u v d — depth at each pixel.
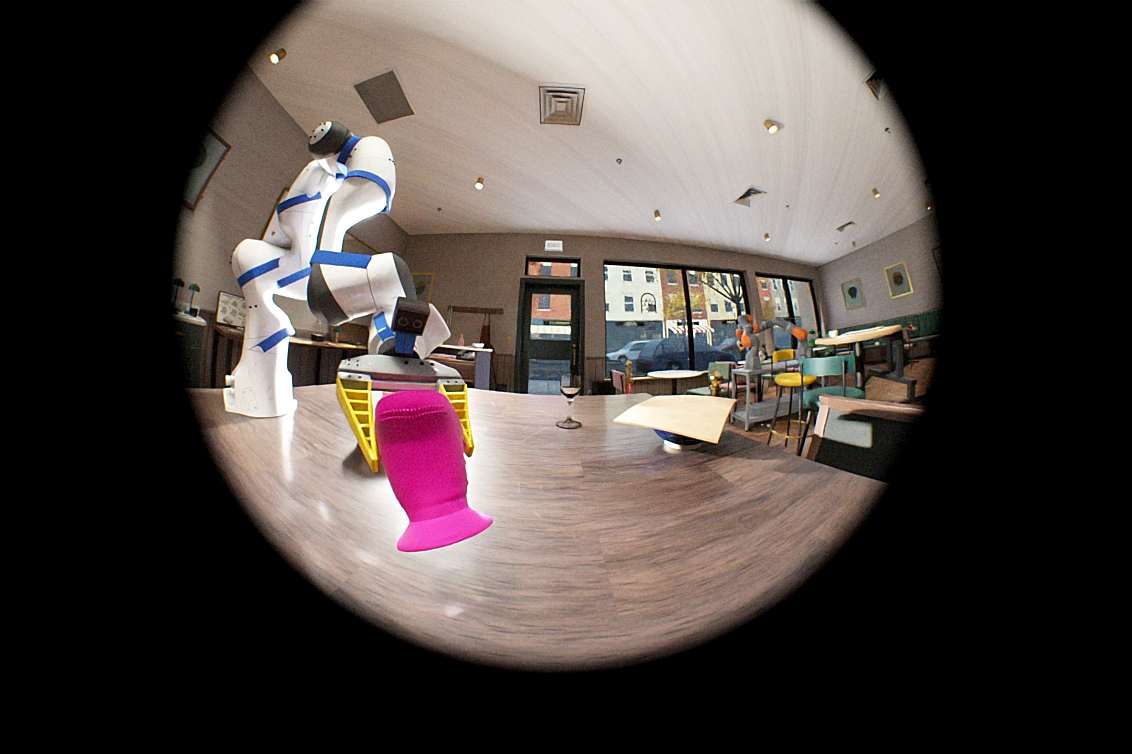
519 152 2.072
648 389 3.136
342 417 0.322
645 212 3.042
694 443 0.321
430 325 0.289
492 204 2.990
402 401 0.101
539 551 0.129
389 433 0.094
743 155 1.678
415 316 0.224
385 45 0.750
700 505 0.170
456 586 0.070
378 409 0.097
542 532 0.158
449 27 0.776
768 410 1.639
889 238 1.609
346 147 0.276
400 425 0.096
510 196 2.822
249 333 0.179
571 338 3.540
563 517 0.186
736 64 0.839
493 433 0.455
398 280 0.284
